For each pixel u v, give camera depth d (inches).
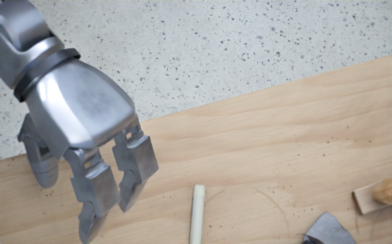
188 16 71.72
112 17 71.44
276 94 35.98
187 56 71.05
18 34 26.38
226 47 71.33
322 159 35.53
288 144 35.59
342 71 36.28
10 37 26.32
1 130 69.26
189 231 34.75
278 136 35.64
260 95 35.94
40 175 29.08
